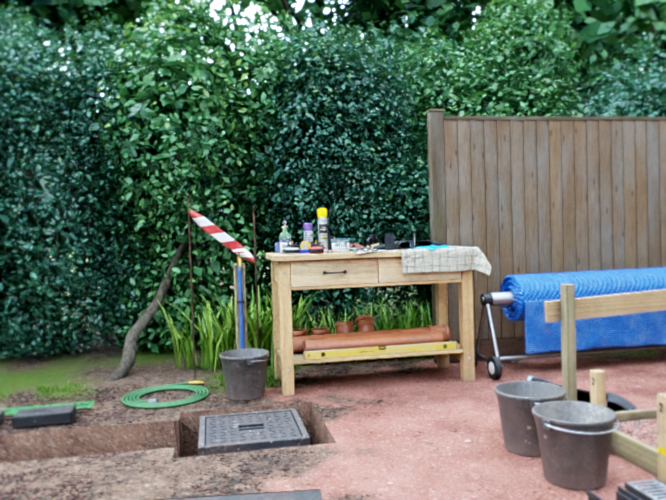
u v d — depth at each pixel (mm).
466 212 4639
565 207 4783
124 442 3359
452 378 4162
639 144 4884
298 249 3892
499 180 4677
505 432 2773
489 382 4022
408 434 3051
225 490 2455
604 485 2382
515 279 4219
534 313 4152
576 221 4802
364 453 2811
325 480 2516
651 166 4908
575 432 2289
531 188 4729
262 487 2467
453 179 4614
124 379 4448
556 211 4771
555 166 4760
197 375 4501
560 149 4767
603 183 4835
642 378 3998
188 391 4046
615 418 2351
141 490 2482
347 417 3361
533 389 2924
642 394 3629
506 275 4709
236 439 3067
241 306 4090
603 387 2718
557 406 2582
